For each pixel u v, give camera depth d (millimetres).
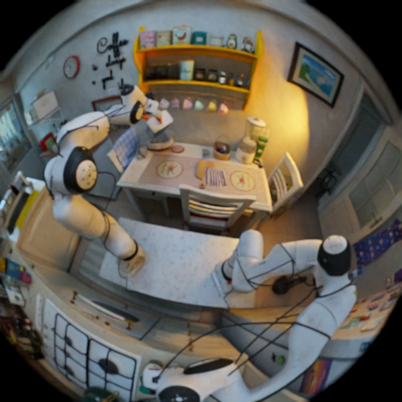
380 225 451
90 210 356
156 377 134
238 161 1166
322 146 913
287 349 215
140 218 1507
